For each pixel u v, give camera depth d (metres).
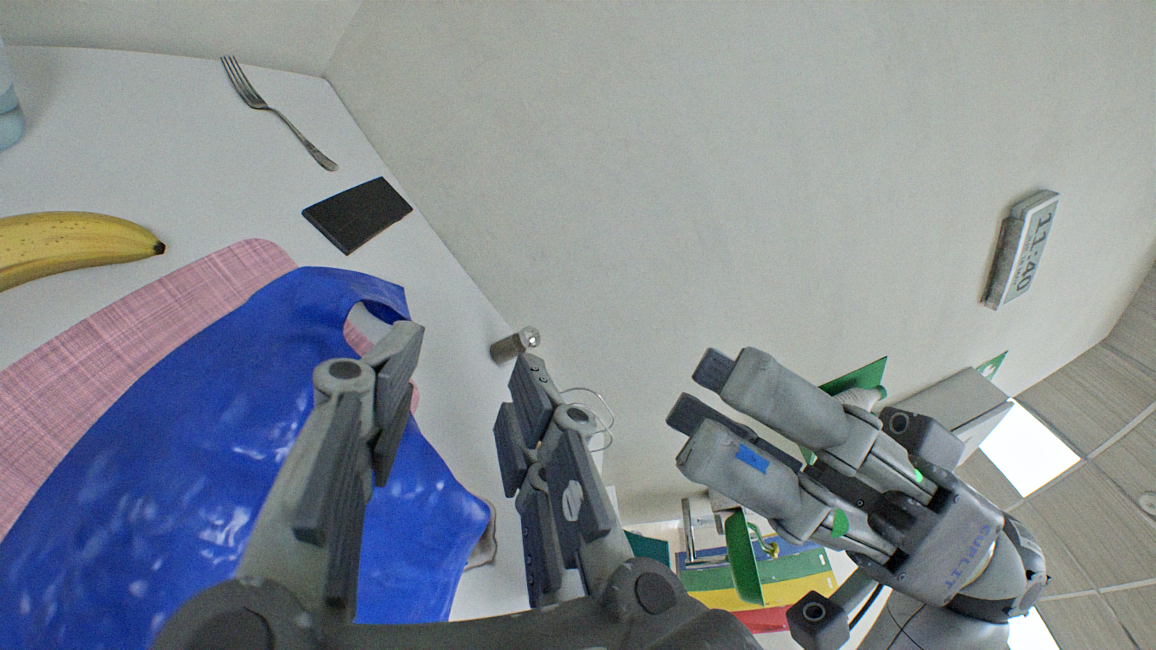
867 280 0.286
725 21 0.156
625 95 0.228
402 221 0.300
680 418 0.129
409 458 0.161
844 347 0.363
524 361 0.110
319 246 0.188
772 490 0.062
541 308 0.417
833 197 0.238
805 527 0.054
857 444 0.052
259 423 0.105
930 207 0.192
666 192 0.288
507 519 0.271
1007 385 0.295
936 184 0.173
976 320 0.247
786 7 0.128
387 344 0.071
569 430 0.074
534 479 0.084
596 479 0.057
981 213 0.158
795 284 0.321
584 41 0.195
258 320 0.125
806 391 0.063
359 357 0.190
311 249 0.180
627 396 0.510
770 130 0.216
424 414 0.243
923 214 0.202
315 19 0.132
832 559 1.663
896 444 0.053
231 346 0.101
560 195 0.310
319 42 0.162
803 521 0.055
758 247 0.304
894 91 0.136
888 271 0.267
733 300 0.357
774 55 0.165
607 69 0.212
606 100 0.234
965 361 0.304
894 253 0.249
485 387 0.338
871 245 0.255
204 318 0.090
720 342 0.404
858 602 0.058
